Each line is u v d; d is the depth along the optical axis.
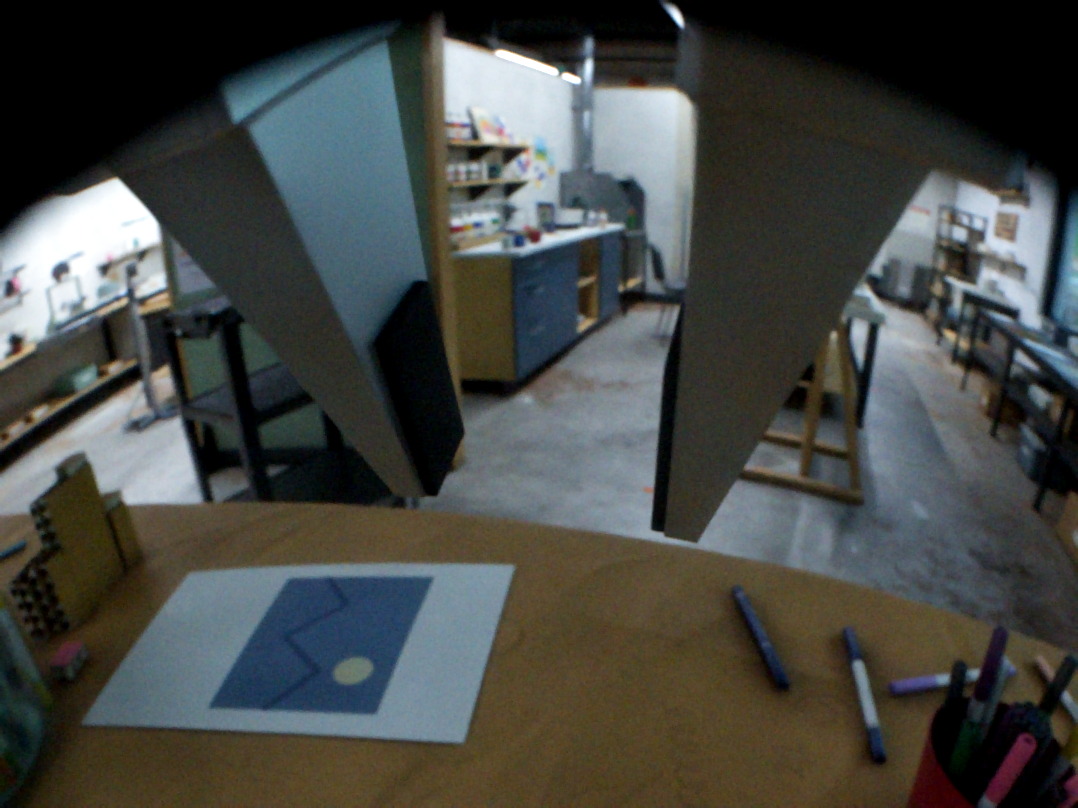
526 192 3.810
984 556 2.615
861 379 3.269
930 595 2.373
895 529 2.691
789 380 0.058
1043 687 0.678
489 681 0.664
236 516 0.914
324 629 0.720
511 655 0.687
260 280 0.054
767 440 3.229
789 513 2.713
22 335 3.590
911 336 5.833
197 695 0.661
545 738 0.617
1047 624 2.318
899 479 3.054
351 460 2.643
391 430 0.082
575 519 2.625
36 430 4.594
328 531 0.861
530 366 3.630
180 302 2.457
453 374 2.633
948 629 0.734
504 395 3.616
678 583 0.768
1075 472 2.473
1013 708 0.409
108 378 4.616
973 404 4.262
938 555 2.577
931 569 2.498
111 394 4.925
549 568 0.786
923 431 3.613
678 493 0.085
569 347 4.364
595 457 3.018
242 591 0.778
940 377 4.692
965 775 0.507
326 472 2.579
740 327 0.053
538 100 3.319
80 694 0.676
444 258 2.203
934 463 3.265
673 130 4.170
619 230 4.394
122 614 0.771
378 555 0.814
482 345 3.397
